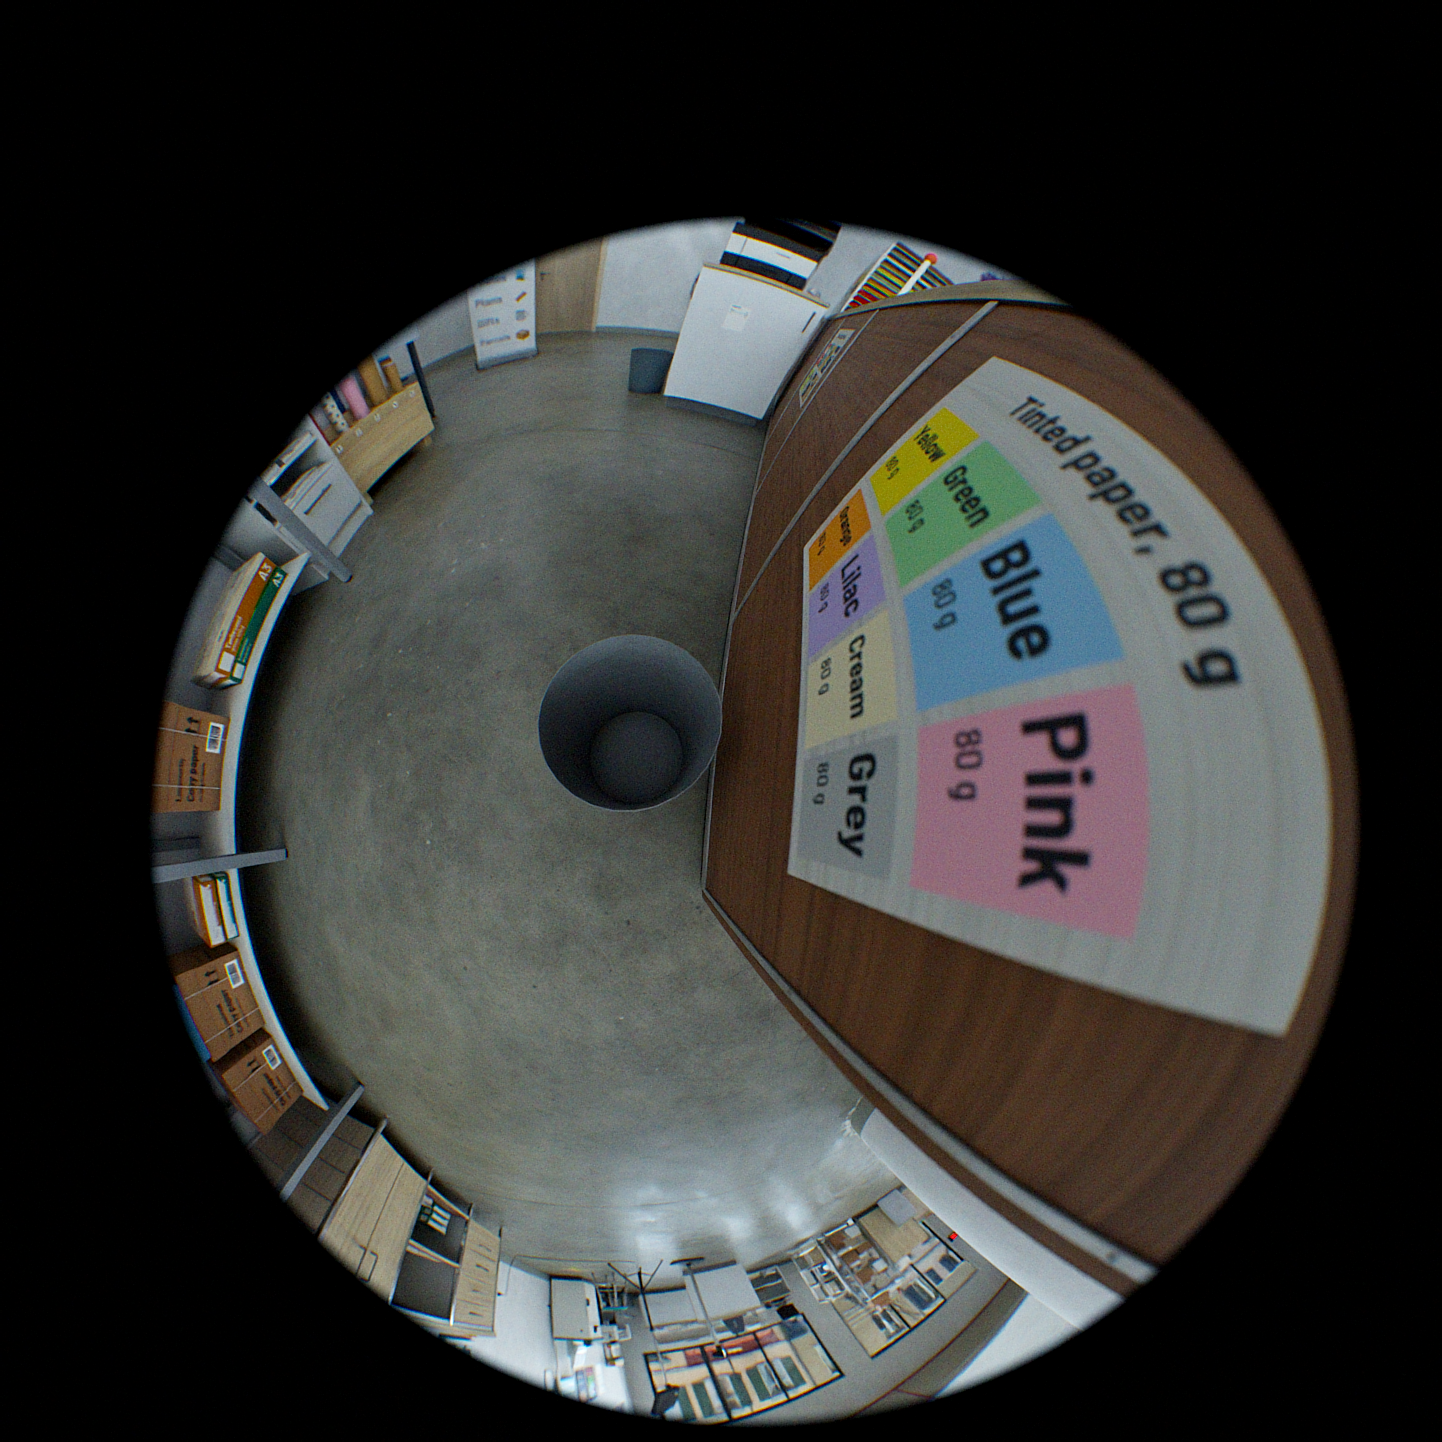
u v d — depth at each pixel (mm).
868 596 167
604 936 618
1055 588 52
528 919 542
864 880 171
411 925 388
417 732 392
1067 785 65
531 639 507
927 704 130
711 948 724
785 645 312
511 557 429
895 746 153
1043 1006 61
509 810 523
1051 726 69
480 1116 380
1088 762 56
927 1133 79
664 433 510
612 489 505
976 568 84
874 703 169
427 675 384
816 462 225
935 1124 78
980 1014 86
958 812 113
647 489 552
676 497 598
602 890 617
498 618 456
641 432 469
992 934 89
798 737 266
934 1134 75
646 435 483
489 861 503
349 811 283
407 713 369
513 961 520
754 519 550
